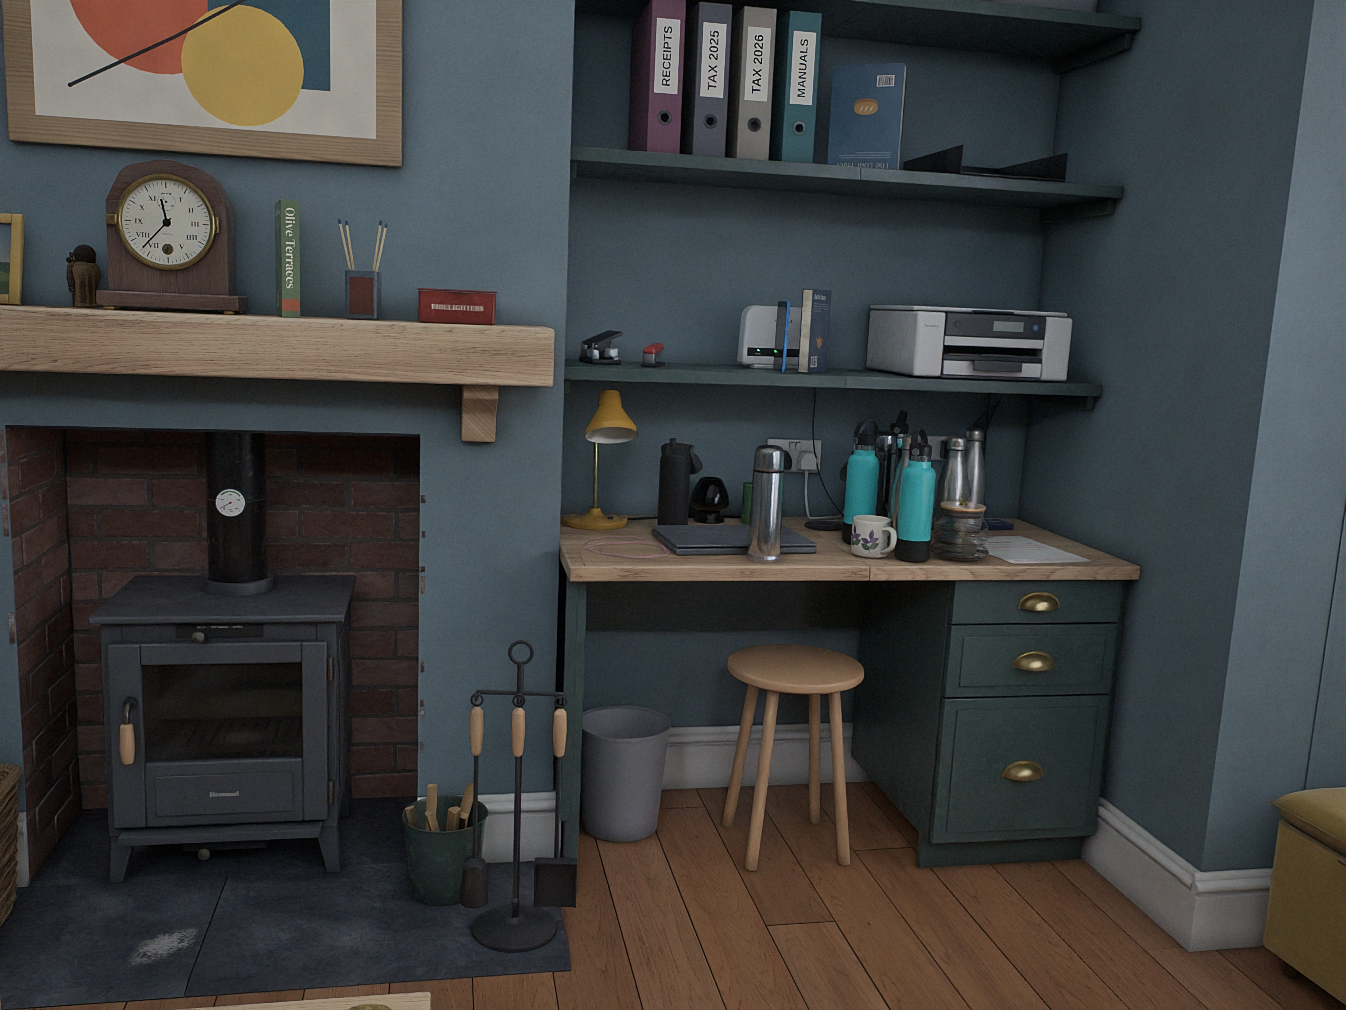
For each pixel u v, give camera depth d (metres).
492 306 2.270
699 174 2.574
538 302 2.425
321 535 2.776
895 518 2.605
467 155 2.346
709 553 2.492
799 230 2.891
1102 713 2.656
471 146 2.345
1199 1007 2.186
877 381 2.632
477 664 2.535
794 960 2.285
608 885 2.548
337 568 2.800
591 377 2.504
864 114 2.686
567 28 2.341
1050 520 2.975
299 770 2.433
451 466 2.449
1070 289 2.892
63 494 2.623
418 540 2.826
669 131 2.465
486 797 2.584
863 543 2.531
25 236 2.216
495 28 2.315
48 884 2.420
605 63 2.731
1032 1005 2.170
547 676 2.571
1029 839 2.736
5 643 2.338
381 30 2.252
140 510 2.688
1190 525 2.418
